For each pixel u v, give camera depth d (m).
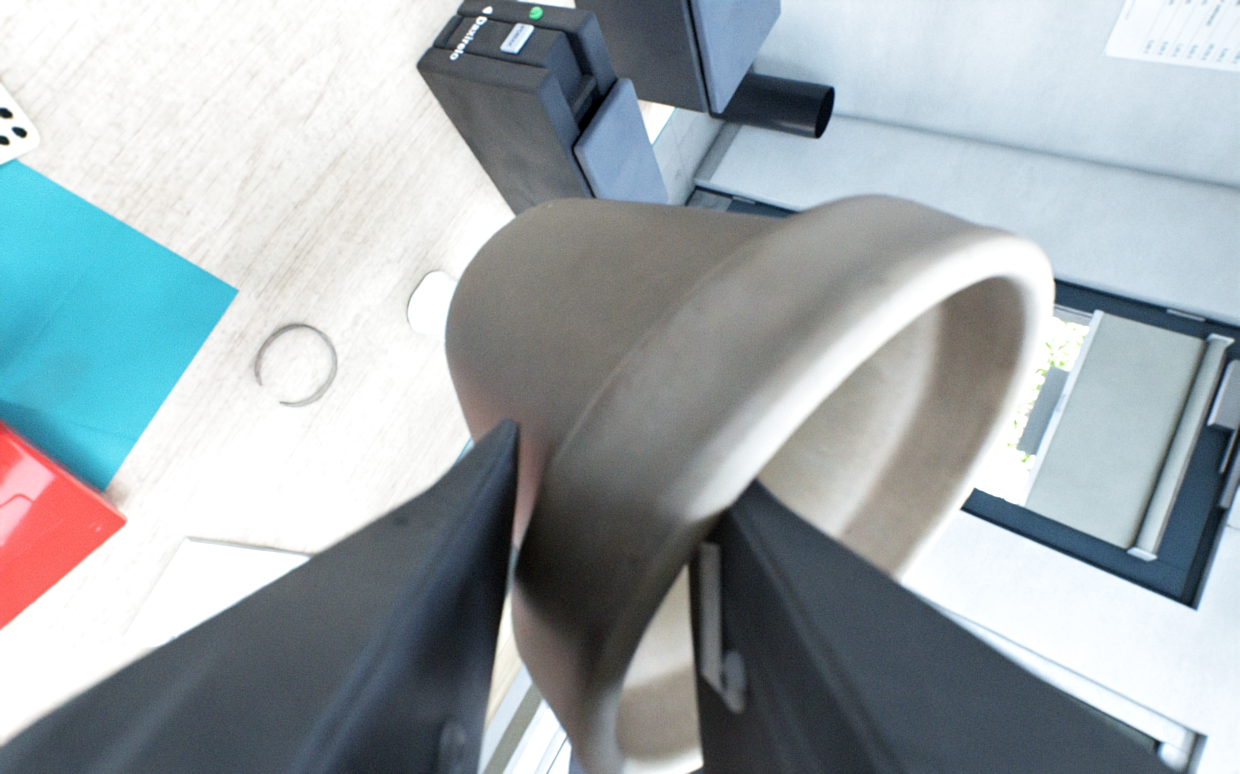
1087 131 2.288
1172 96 2.041
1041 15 2.029
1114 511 1.967
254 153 0.370
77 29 0.287
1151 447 2.002
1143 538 1.895
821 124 2.679
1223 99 1.973
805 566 0.061
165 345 0.370
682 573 0.160
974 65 2.287
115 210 0.325
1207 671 1.740
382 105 0.427
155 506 0.402
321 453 0.497
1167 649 1.783
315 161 0.403
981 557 2.001
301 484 0.492
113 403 0.358
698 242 0.107
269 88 0.364
